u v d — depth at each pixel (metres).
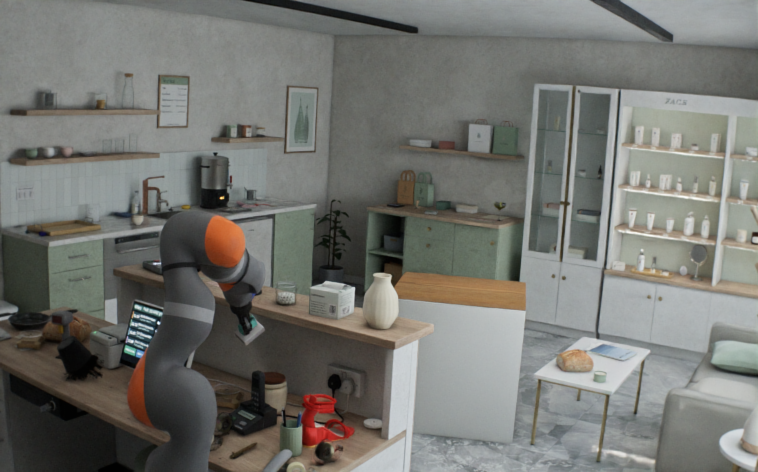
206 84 6.383
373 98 7.636
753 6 3.702
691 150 5.743
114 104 5.587
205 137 6.462
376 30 7.065
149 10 5.734
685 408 3.434
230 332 3.029
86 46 5.285
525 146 6.830
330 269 7.582
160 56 5.905
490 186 7.058
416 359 2.615
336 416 2.696
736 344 4.380
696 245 5.932
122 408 2.609
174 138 6.161
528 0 4.445
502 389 4.258
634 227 6.162
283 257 6.631
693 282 5.819
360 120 7.745
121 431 3.510
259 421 2.520
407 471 2.673
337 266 7.708
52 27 5.010
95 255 4.914
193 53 6.203
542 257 6.459
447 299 4.261
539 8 4.753
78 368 2.782
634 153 6.276
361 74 7.682
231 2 5.327
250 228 6.224
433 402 4.343
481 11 5.152
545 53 6.629
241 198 6.941
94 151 5.369
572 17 5.047
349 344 2.717
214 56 6.414
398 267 7.176
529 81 6.741
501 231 6.456
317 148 7.824
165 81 5.972
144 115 5.855
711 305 5.700
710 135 5.912
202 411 1.894
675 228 6.151
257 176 7.088
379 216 7.251
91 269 4.899
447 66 7.160
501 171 6.983
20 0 4.752
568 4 4.454
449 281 4.695
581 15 4.898
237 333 2.662
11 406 3.016
